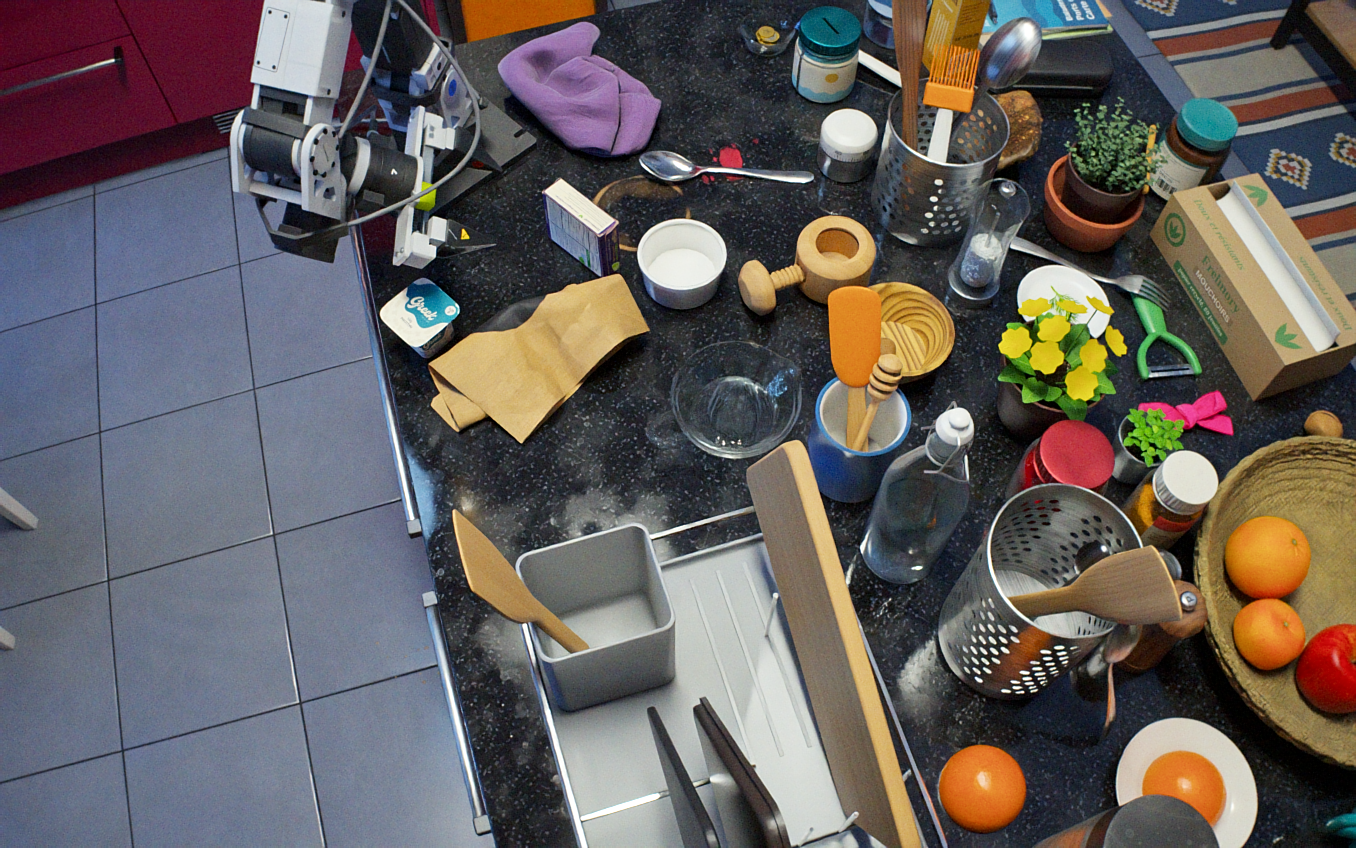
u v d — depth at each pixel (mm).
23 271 2289
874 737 716
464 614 958
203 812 1737
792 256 1145
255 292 2250
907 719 910
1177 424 969
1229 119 1098
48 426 2096
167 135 2361
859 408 959
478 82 1274
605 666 823
